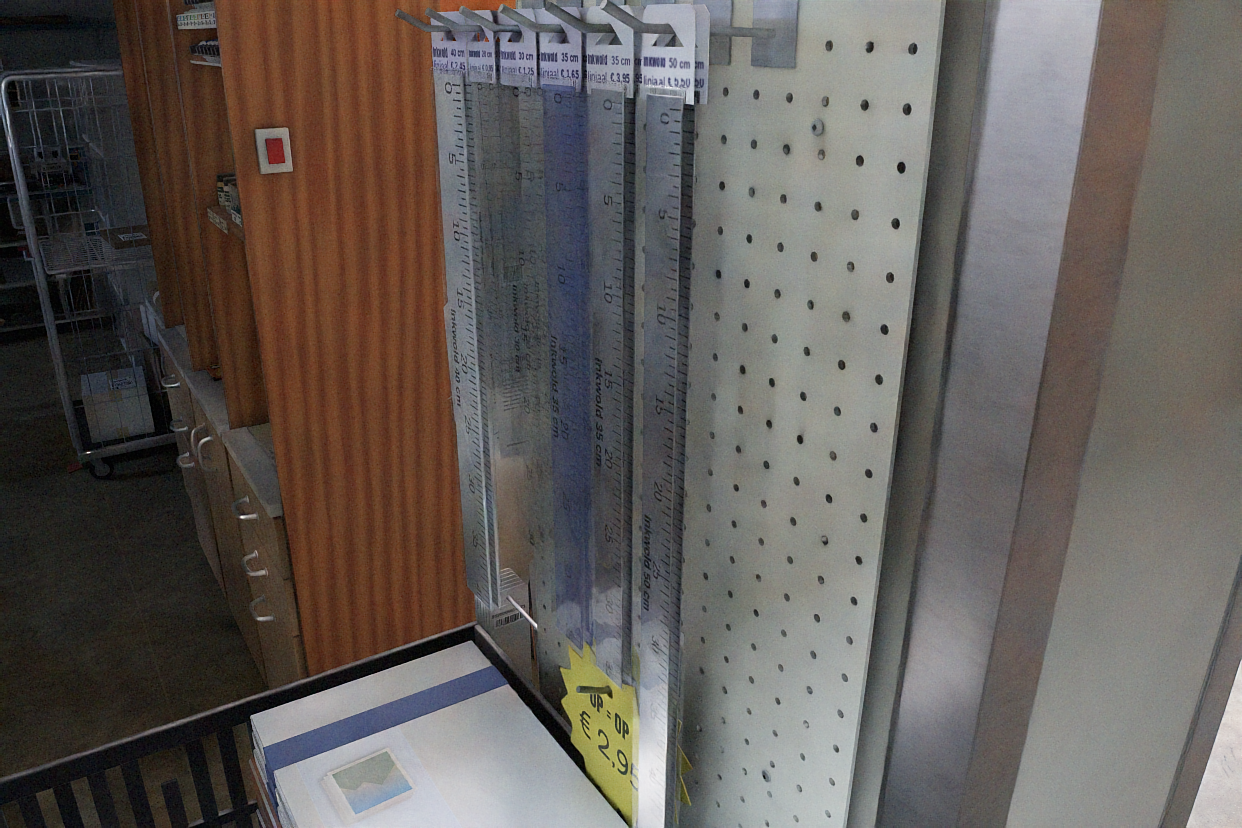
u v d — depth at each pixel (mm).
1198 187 431
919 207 414
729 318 542
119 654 2940
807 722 584
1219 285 474
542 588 843
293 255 1818
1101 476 465
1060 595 481
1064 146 370
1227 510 575
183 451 3238
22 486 4020
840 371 476
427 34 1824
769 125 482
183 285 2647
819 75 446
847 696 521
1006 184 395
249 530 2312
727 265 534
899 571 498
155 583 3326
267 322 1831
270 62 1684
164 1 2396
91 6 6096
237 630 3072
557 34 526
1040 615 470
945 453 453
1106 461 463
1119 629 538
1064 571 475
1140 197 405
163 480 4088
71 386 5158
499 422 827
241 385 2325
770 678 579
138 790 787
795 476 521
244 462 2166
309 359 1901
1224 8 398
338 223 1847
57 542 3581
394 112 1838
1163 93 391
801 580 535
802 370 499
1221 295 478
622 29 460
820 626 529
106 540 3601
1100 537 486
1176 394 484
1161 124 397
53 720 2646
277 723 756
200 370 2747
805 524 522
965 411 438
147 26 2393
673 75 434
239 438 2292
